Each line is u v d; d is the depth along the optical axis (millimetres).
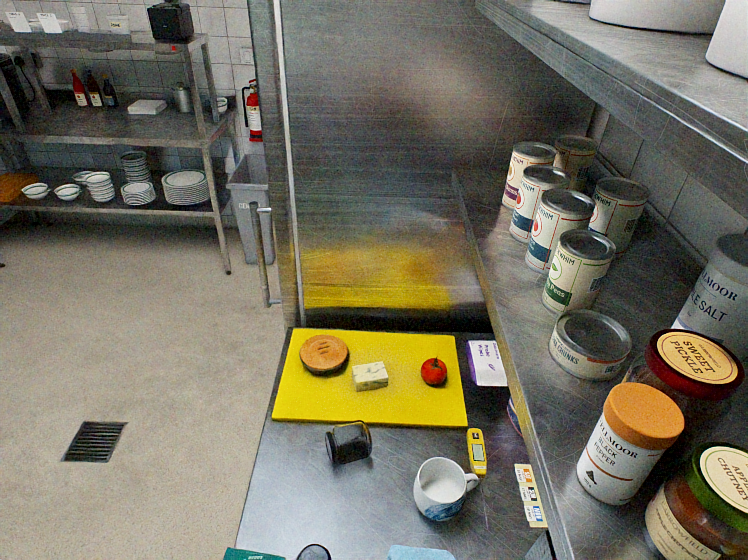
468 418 1095
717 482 336
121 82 2913
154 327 2614
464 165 1072
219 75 2882
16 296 2793
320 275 1262
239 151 3168
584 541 394
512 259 739
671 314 640
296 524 887
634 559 383
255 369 2386
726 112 237
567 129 1020
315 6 888
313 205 1137
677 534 357
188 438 2051
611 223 710
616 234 718
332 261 1234
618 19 474
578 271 585
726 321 485
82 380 2294
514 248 766
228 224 3501
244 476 1916
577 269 584
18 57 2791
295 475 967
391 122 1016
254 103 2864
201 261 3147
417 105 994
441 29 908
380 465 991
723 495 328
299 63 948
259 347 2513
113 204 2797
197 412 2163
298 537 868
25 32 2214
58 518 1758
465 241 1192
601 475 407
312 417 1069
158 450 2000
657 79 291
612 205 697
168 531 1732
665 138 277
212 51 2802
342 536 871
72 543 1688
